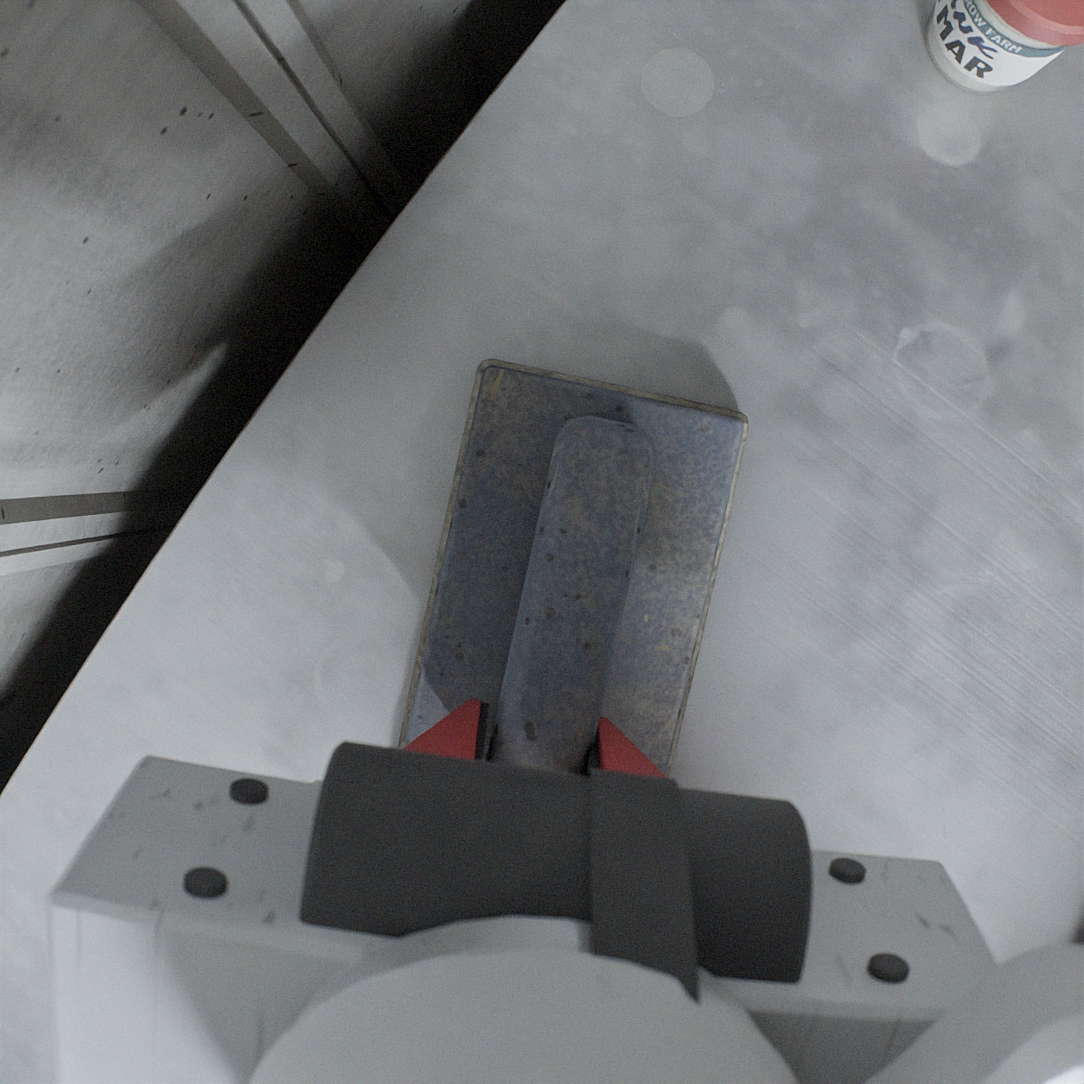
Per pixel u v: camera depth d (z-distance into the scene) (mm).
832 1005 160
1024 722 315
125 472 337
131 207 229
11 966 323
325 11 246
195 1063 162
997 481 313
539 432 297
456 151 311
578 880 165
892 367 312
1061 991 131
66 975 159
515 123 310
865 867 200
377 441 315
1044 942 318
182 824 181
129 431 317
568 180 311
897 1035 161
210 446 402
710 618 315
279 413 315
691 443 296
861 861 202
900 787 317
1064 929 318
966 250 310
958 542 314
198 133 234
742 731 317
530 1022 128
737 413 303
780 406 313
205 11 191
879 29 308
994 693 315
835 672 316
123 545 364
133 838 174
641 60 309
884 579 314
